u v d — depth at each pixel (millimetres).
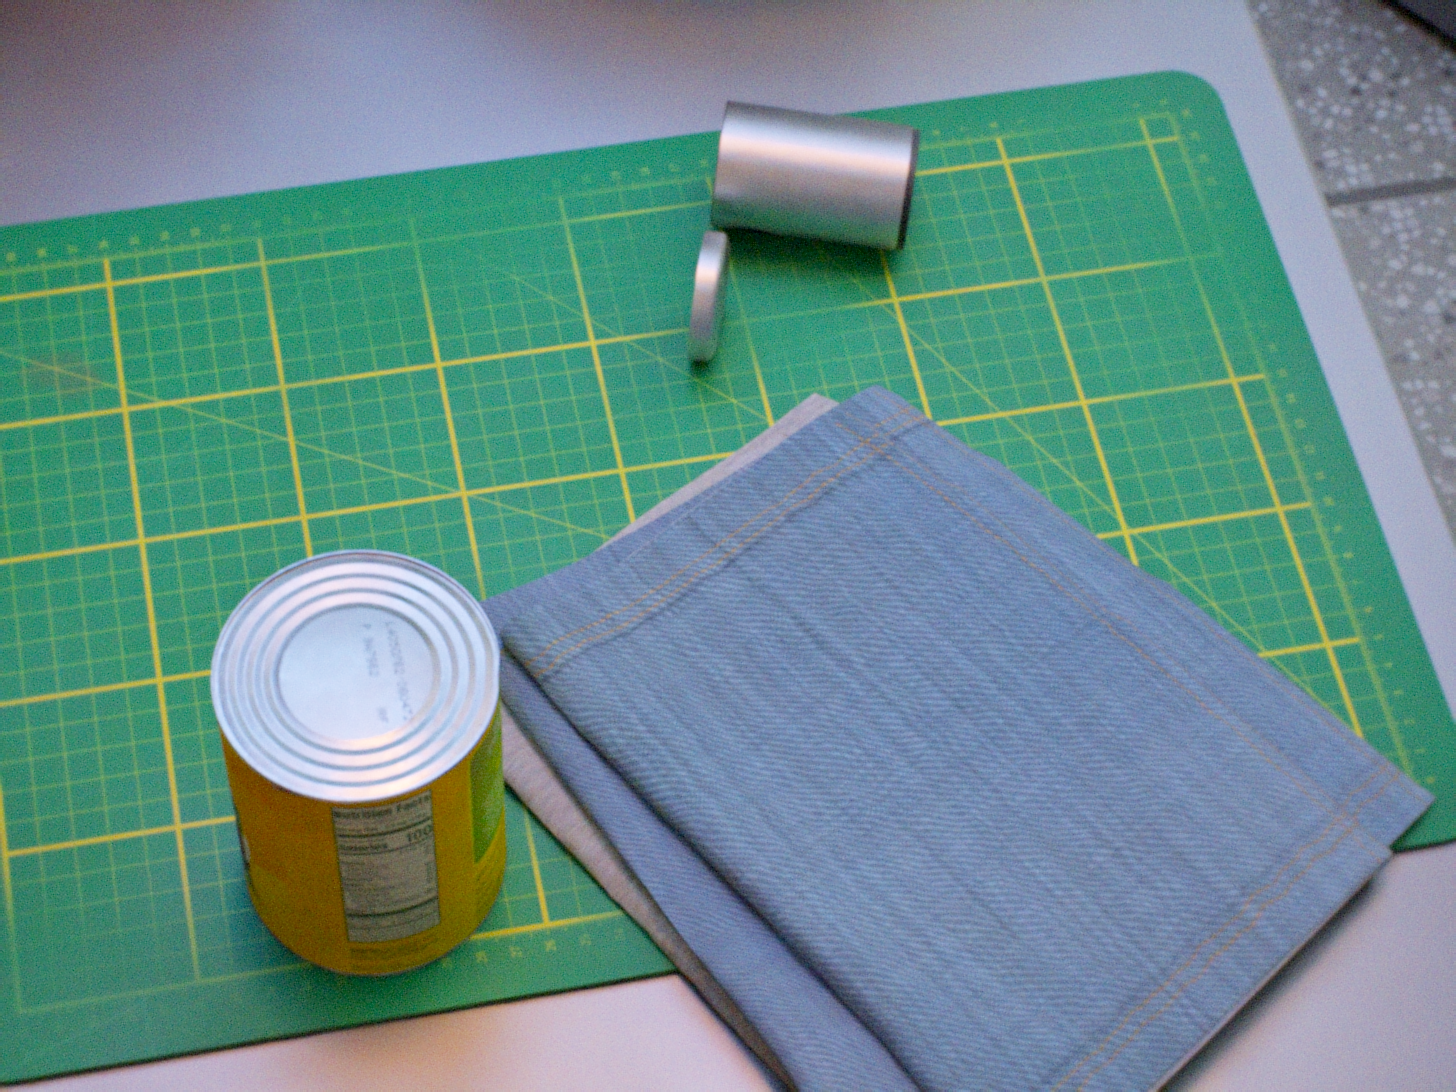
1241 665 956
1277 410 1016
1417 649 969
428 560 976
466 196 1053
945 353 1024
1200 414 1014
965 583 954
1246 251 1050
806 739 923
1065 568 967
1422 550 992
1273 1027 903
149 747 939
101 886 914
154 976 899
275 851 854
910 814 911
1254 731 935
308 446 998
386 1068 889
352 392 1009
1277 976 912
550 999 901
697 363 1019
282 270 1035
